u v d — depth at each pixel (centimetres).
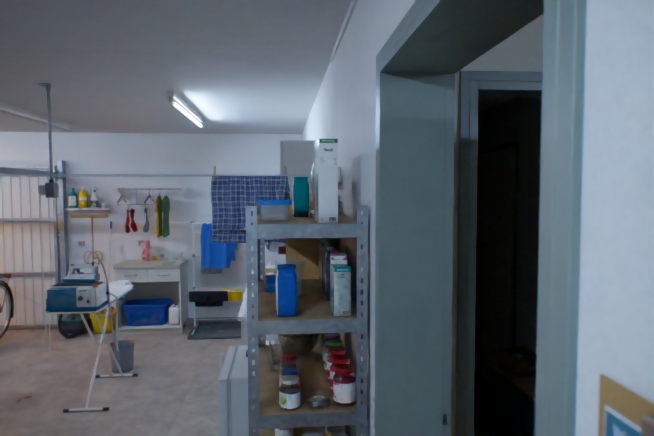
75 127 605.9
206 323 684.9
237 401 253.3
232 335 629.3
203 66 312.7
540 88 175.2
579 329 52.1
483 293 483.2
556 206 54.0
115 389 459.2
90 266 401.5
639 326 43.4
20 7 212.1
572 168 51.3
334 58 278.3
